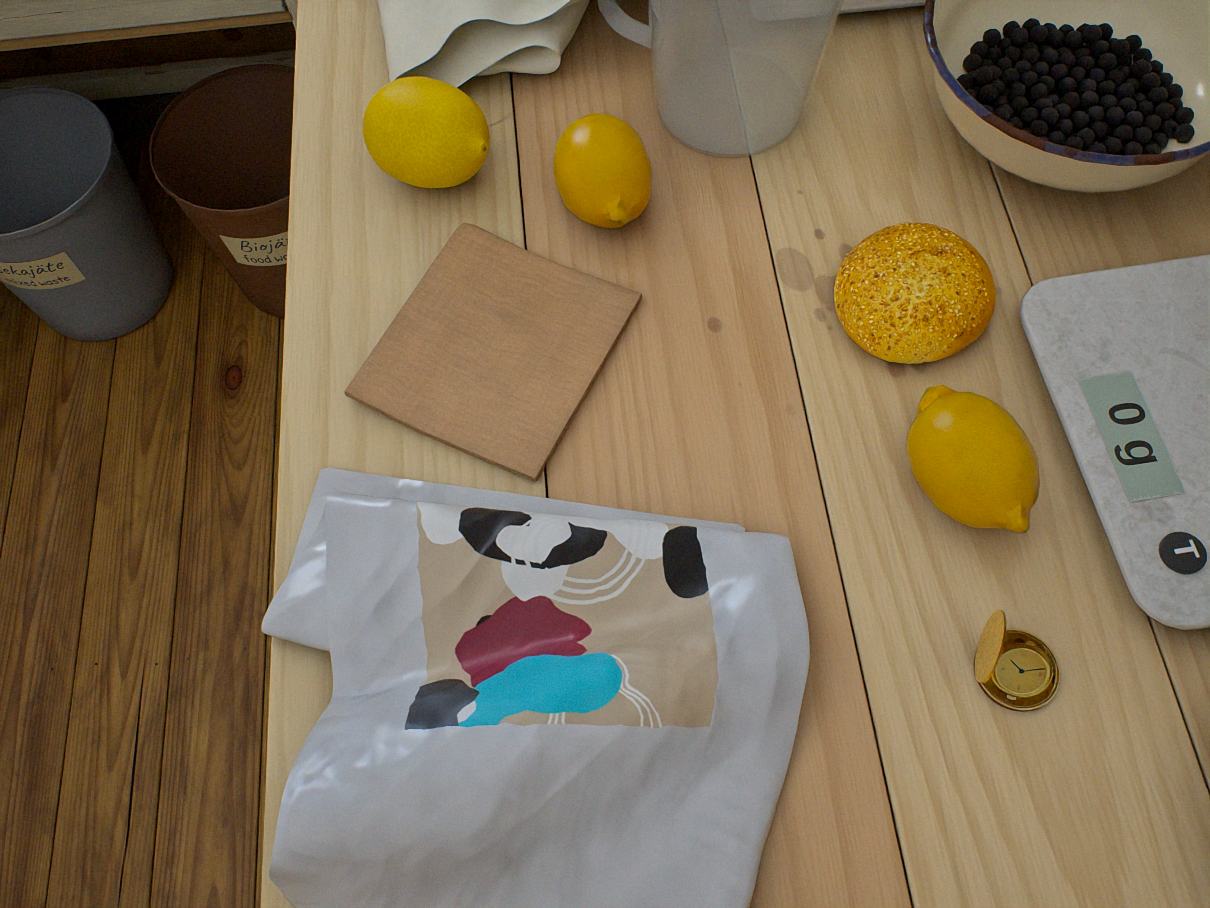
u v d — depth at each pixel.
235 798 1.315
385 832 0.375
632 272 0.544
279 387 1.582
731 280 0.539
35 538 1.484
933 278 0.491
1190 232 0.542
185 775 1.329
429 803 0.379
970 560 0.467
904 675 0.445
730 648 0.418
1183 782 0.422
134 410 1.573
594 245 0.552
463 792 0.382
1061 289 0.507
